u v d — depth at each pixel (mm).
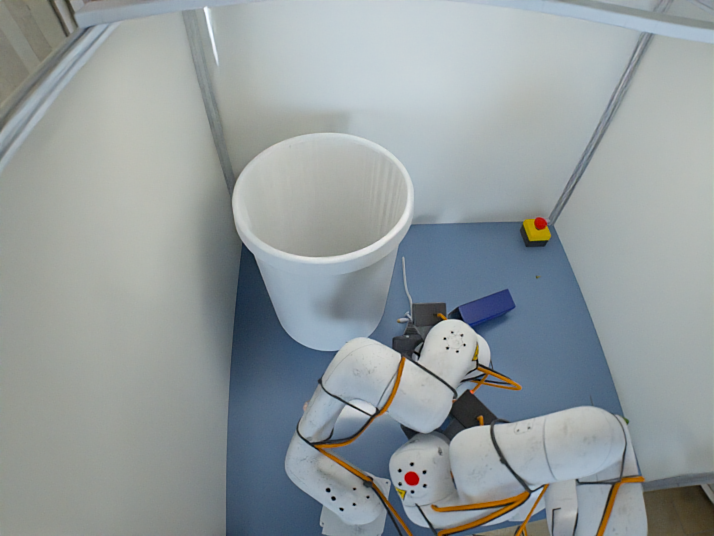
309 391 903
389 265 758
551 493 555
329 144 803
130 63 442
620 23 369
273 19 662
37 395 269
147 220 521
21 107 238
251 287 1057
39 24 768
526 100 857
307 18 669
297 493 769
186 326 658
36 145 279
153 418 488
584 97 848
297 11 655
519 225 1223
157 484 464
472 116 891
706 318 629
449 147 967
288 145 776
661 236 750
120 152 437
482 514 410
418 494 467
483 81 813
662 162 725
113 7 315
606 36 710
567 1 358
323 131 898
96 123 376
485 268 1122
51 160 301
